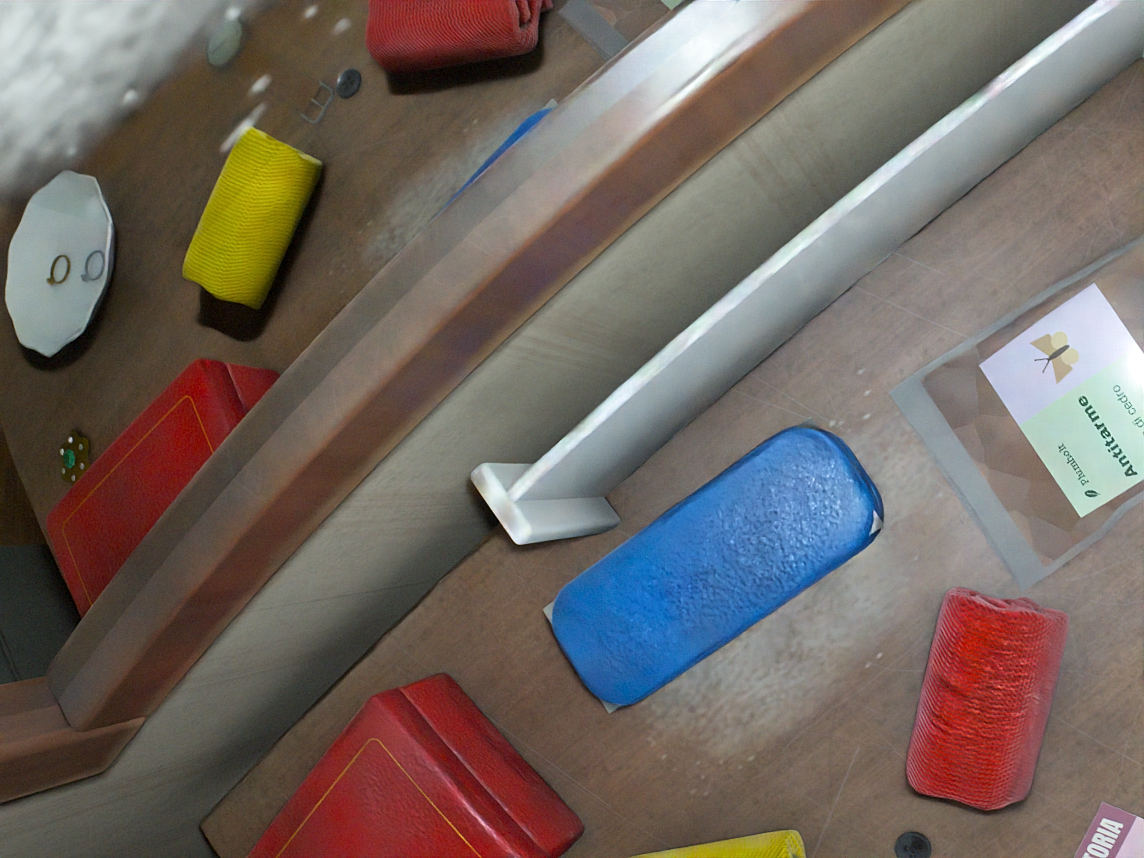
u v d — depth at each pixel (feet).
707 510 1.402
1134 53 1.523
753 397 1.538
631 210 0.948
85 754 0.858
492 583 1.519
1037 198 1.557
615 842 1.488
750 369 1.529
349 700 1.505
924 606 1.514
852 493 1.403
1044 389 1.470
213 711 1.332
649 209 0.975
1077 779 1.494
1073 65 1.361
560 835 1.401
